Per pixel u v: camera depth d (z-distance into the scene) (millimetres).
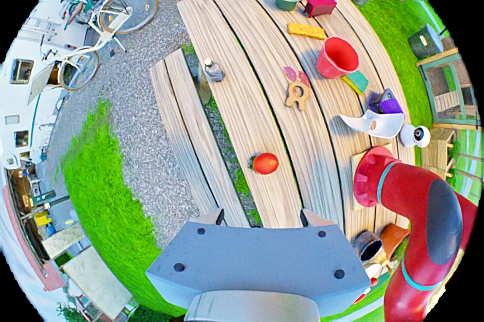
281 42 331
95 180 1588
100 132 1420
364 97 311
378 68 275
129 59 1196
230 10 331
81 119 1494
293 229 93
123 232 1640
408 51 564
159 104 737
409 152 290
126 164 1393
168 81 708
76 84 1451
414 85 666
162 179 1328
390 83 272
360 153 334
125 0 1046
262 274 59
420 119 721
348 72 236
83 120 1483
